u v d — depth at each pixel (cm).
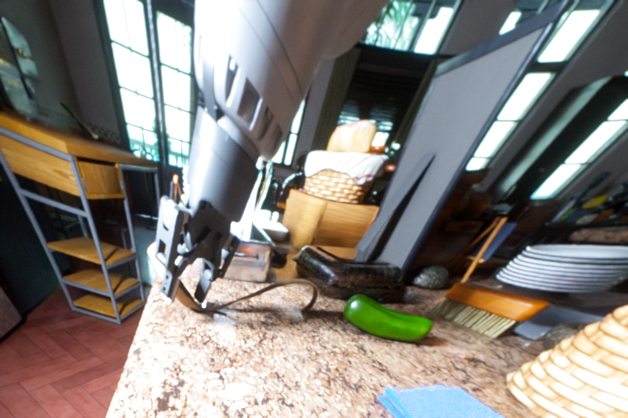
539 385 30.3
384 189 94.7
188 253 28.0
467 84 50.2
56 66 382.4
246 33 18.2
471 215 73.4
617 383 26.1
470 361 38.5
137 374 25.5
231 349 31.8
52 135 137.7
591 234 181.7
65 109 351.5
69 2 386.2
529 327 50.3
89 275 205.1
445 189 51.9
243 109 20.3
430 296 61.9
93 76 417.0
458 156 50.4
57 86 377.4
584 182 603.9
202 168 23.3
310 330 39.6
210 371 27.7
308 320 42.4
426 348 40.2
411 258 59.8
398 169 63.0
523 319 43.3
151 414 21.8
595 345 28.0
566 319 49.8
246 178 23.9
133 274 291.1
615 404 25.9
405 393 27.9
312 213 74.8
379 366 34.1
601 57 490.7
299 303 47.8
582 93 490.8
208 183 23.7
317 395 27.4
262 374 28.8
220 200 24.4
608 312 56.3
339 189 69.8
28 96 303.7
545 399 29.6
